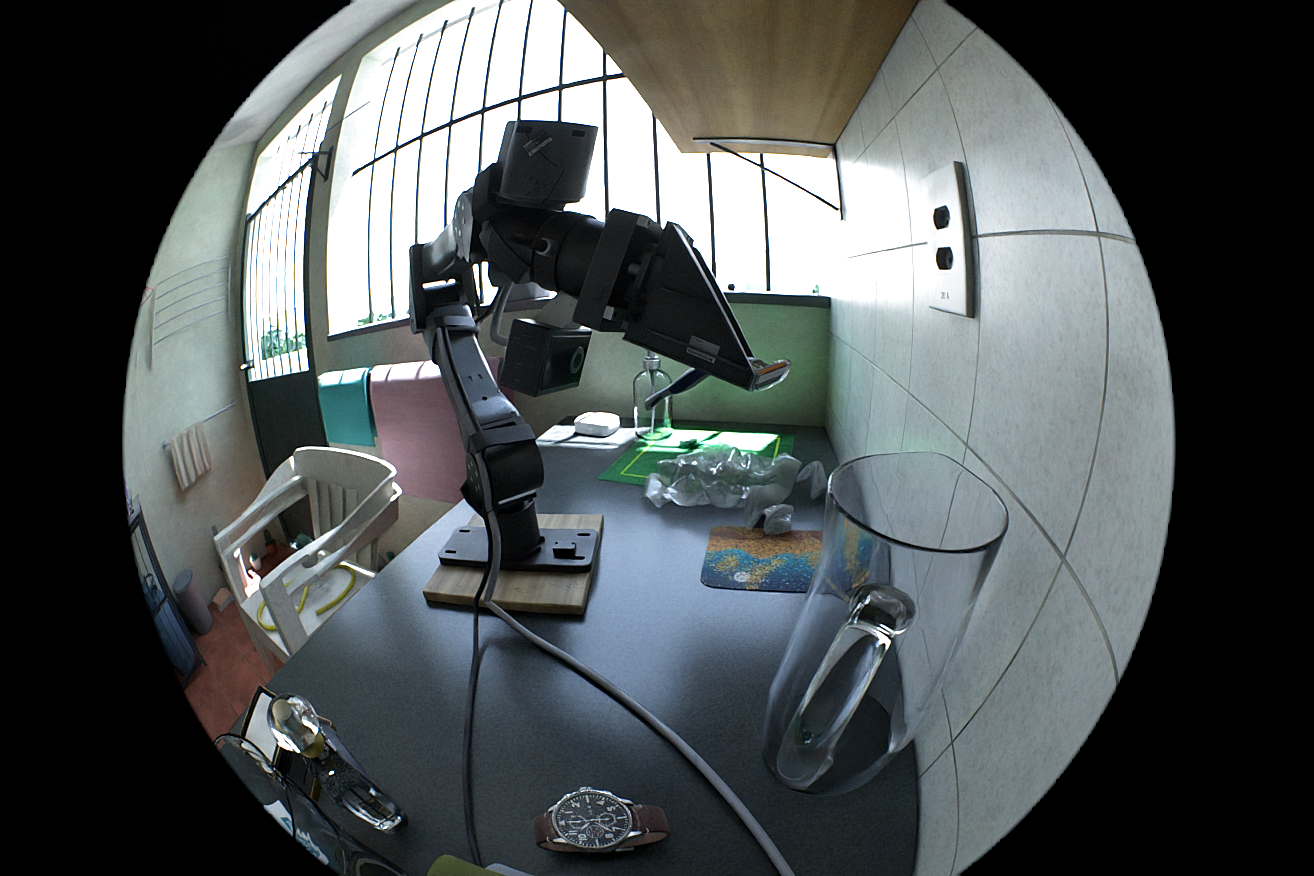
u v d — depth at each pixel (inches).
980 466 8.98
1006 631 6.16
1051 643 4.17
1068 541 4.50
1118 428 3.06
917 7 3.92
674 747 10.40
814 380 36.43
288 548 72.16
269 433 61.43
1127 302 2.20
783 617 15.50
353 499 41.08
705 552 20.09
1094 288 3.27
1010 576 6.62
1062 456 5.06
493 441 15.97
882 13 5.60
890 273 16.59
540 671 13.36
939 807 5.29
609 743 10.58
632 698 12.02
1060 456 5.14
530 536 18.52
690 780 9.20
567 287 11.01
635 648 14.53
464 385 17.79
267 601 22.93
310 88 32.66
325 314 46.79
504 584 17.21
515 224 10.57
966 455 9.92
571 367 12.42
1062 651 3.67
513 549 18.17
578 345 12.43
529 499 19.40
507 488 16.46
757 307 35.50
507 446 16.61
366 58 31.22
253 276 55.07
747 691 12.28
